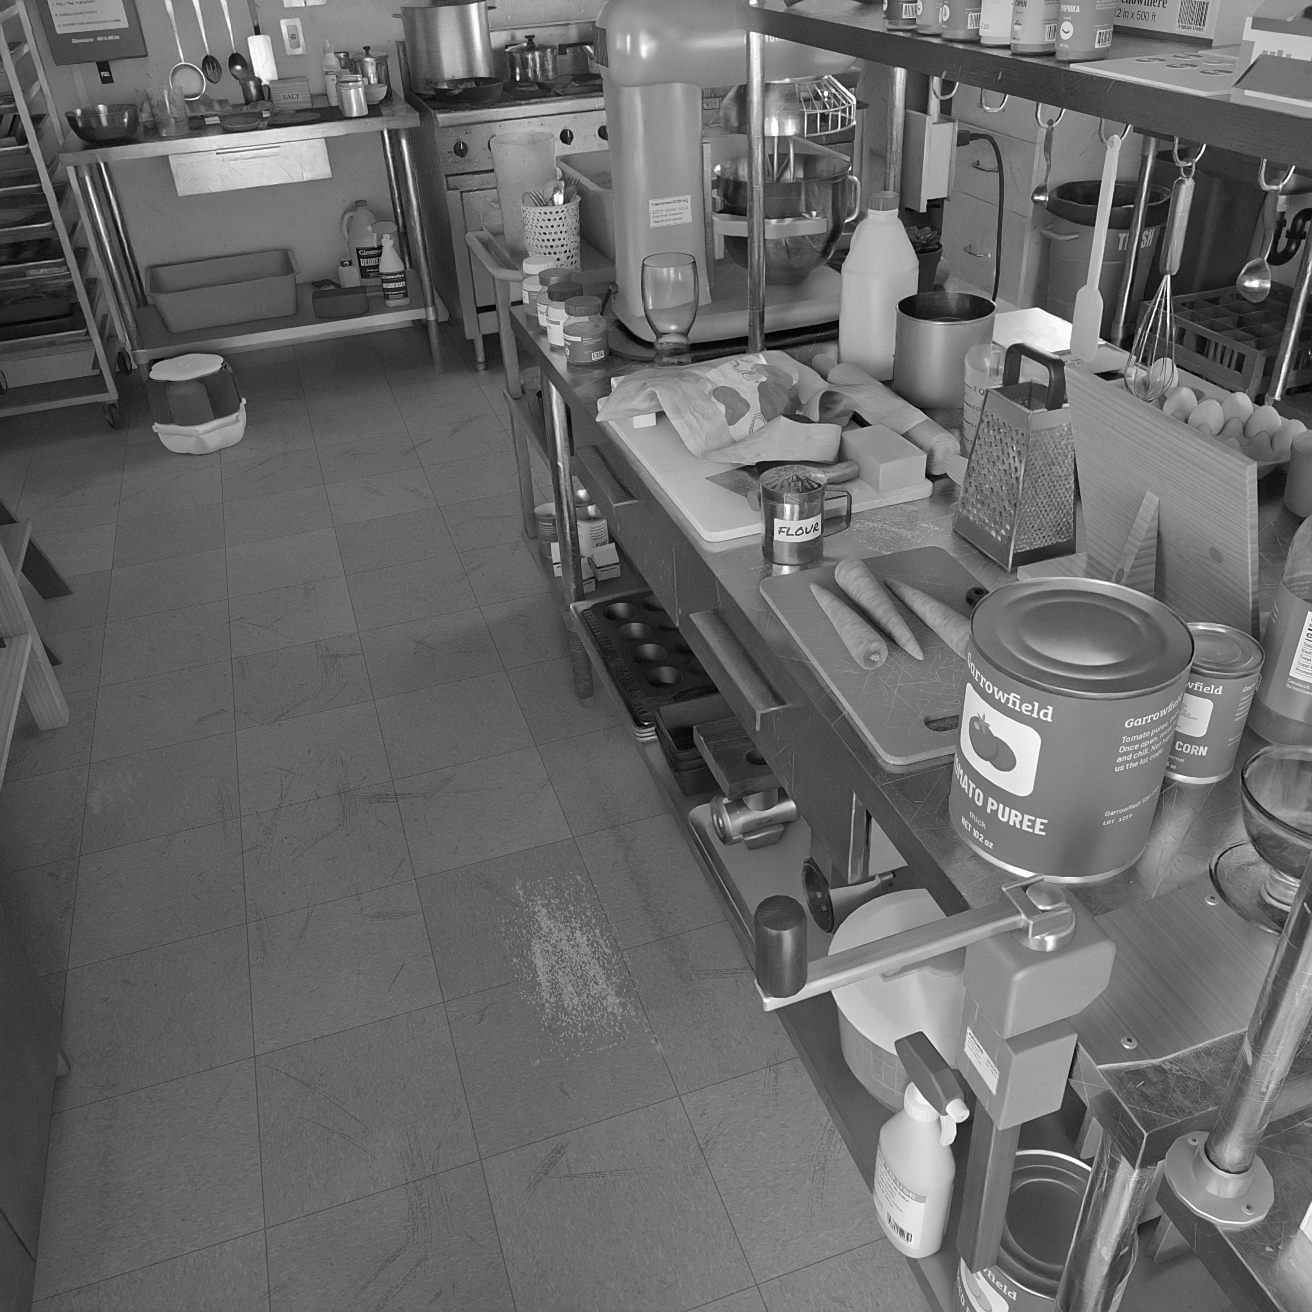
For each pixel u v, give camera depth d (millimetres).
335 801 2372
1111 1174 836
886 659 1134
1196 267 3899
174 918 2123
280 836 2293
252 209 4459
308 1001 1950
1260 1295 640
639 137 1786
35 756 2546
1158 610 876
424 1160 1697
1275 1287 635
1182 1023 777
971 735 886
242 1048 1877
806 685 1120
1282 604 961
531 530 2906
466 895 2136
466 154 3905
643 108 1763
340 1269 1568
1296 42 761
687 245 1896
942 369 1546
